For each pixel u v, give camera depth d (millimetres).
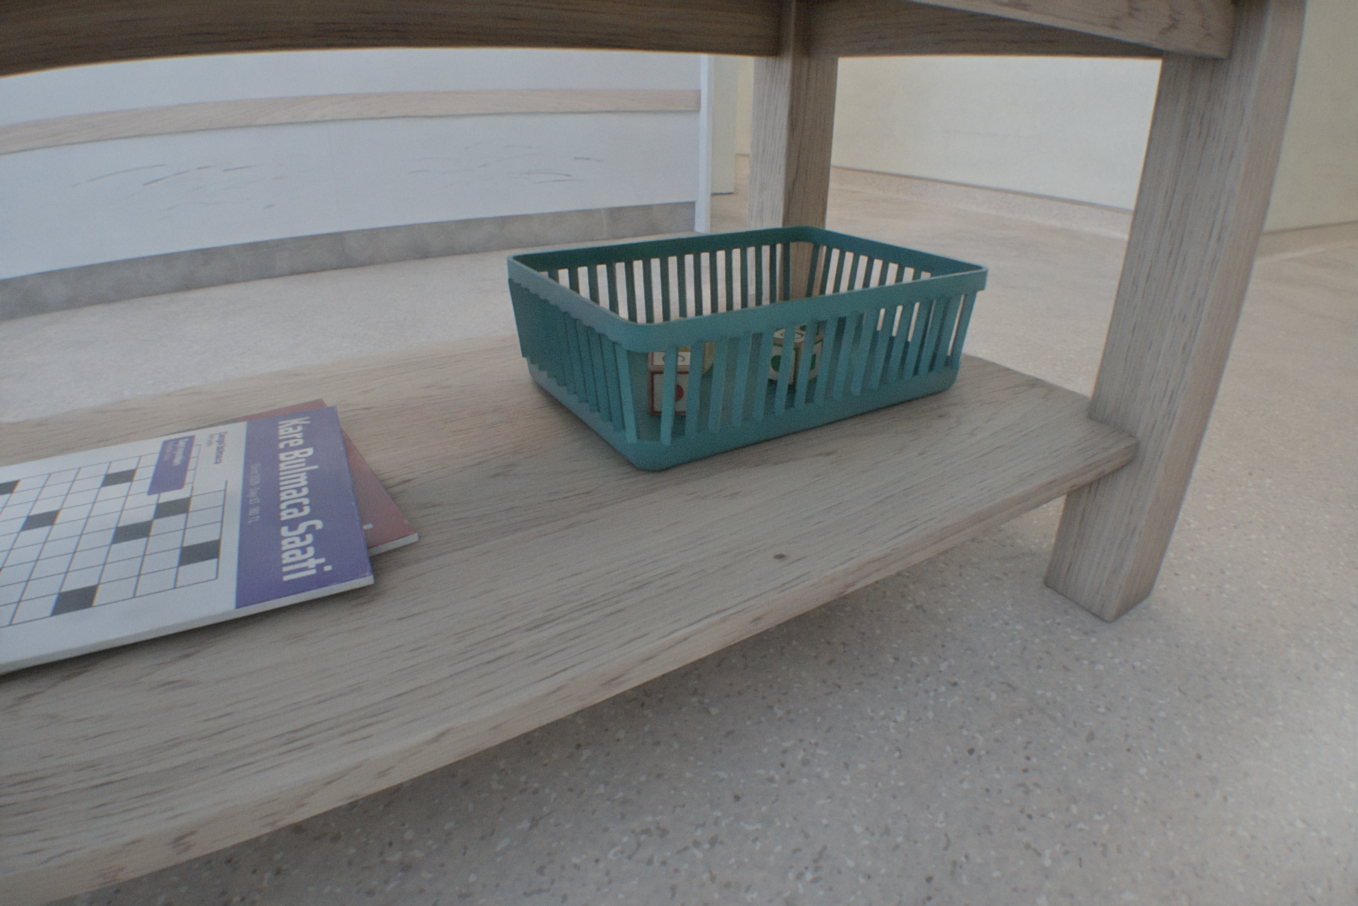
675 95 1744
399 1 487
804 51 654
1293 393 917
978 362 582
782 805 371
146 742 226
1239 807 354
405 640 280
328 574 301
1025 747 402
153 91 1197
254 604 282
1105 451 437
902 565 353
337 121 1386
